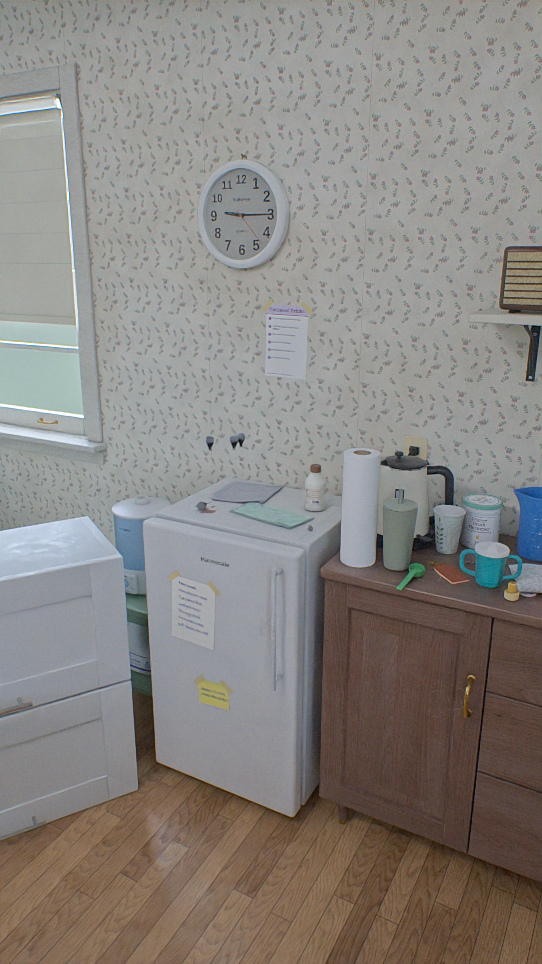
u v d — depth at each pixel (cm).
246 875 181.0
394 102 179.0
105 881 179.2
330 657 177.9
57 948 161.8
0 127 244.2
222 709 195.6
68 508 277.0
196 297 222.8
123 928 166.7
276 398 218.5
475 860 185.7
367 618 170.3
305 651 184.4
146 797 207.1
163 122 212.2
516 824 164.7
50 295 252.7
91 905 172.6
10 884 178.3
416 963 158.5
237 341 219.8
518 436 186.0
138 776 215.5
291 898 174.6
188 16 199.5
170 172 215.5
